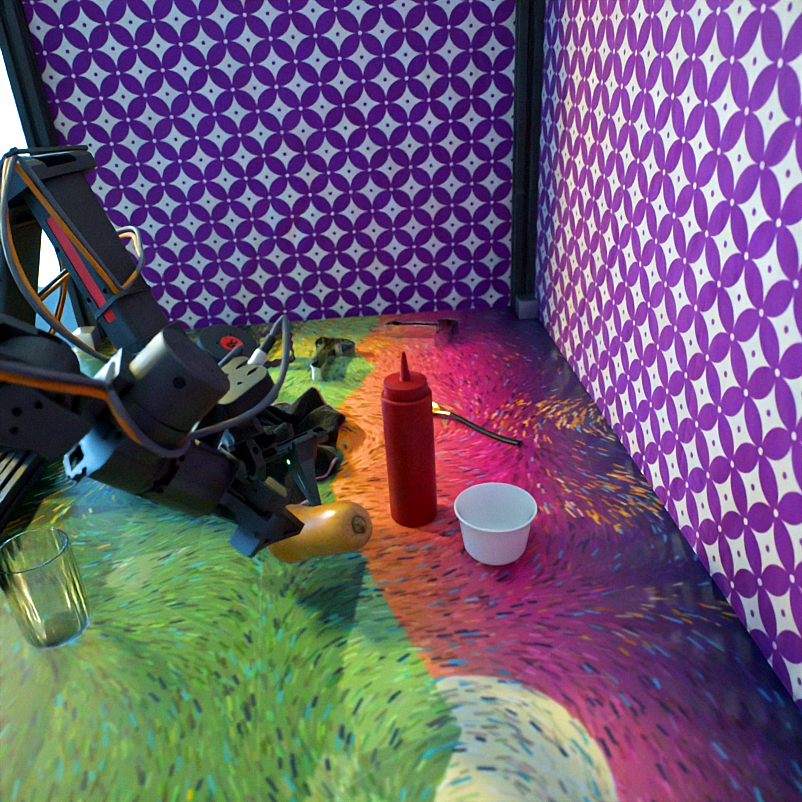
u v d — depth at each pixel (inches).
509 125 49.84
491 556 28.36
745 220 23.47
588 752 21.58
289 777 21.41
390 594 28.10
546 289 50.30
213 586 29.10
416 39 47.04
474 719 22.83
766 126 21.86
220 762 21.99
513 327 51.92
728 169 24.30
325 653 25.61
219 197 50.98
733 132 23.79
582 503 32.65
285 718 23.27
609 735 22.05
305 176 50.65
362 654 25.48
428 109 49.06
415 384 29.07
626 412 36.07
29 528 33.36
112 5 45.19
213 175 50.26
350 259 53.59
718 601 26.78
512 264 53.89
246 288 54.17
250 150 49.64
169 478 20.43
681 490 30.14
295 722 23.11
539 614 26.71
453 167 50.93
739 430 24.91
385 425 29.95
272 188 50.90
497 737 22.21
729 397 25.44
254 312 55.08
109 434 19.10
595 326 39.98
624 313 35.27
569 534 30.74
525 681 24.03
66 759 22.38
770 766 20.85
